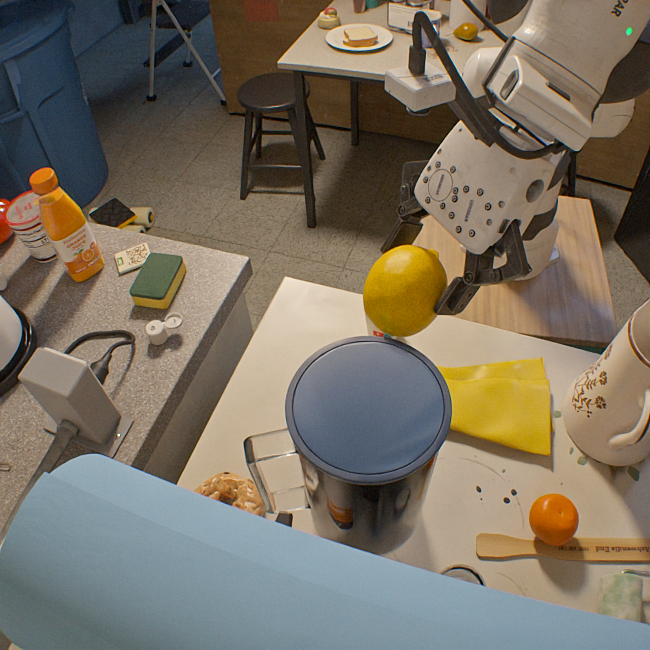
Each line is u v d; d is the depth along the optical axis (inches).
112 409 28.03
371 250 85.48
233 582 7.61
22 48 68.55
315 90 99.77
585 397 25.91
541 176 16.80
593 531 24.24
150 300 33.10
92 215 87.57
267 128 107.43
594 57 14.57
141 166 102.26
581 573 23.09
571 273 38.36
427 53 65.65
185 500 9.20
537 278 38.18
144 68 128.70
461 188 18.08
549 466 26.44
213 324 33.23
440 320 32.22
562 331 35.33
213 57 129.27
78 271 34.53
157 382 30.47
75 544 7.94
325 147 102.43
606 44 14.28
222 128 108.43
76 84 83.60
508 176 16.81
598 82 15.07
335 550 8.74
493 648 6.89
